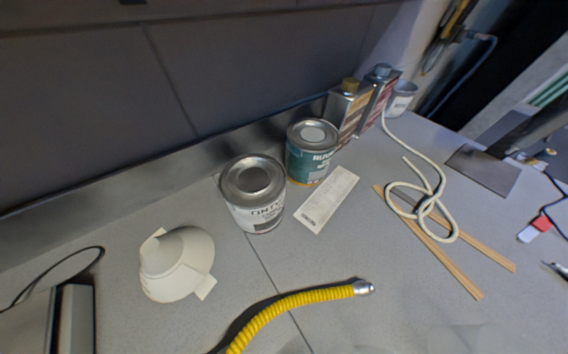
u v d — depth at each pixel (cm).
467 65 130.6
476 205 38.9
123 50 21.1
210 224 34.5
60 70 19.3
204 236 31.4
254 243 32.3
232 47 28.0
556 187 42.9
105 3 18.2
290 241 32.7
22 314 20.6
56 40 17.9
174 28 22.5
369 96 39.7
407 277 29.3
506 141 45.5
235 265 29.9
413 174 44.5
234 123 38.2
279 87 39.0
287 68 36.9
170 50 23.7
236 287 27.8
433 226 35.4
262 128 41.9
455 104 187.1
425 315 26.1
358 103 37.2
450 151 50.7
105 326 24.5
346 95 35.1
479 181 42.9
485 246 32.8
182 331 24.3
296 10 30.3
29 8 15.9
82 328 22.7
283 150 49.1
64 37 18.0
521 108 132.3
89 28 18.7
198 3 22.3
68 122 22.4
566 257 32.1
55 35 17.6
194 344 23.5
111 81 22.3
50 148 23.0
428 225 35.5
